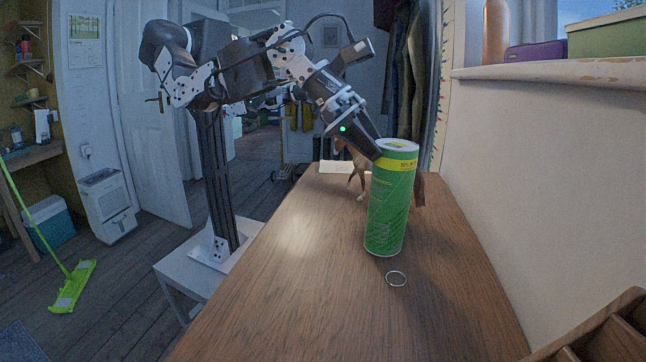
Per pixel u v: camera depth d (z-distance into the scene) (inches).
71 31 40.73
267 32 12.90
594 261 5.51
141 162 66.96
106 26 51.18
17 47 38.17
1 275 31.61
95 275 43.35
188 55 17.75
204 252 31.80
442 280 12.21
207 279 27.44
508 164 13.72
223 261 30.28
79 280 39.12
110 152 62.27
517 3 18.14
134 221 63.11
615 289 4.22
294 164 123.94
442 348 8.21
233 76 13.79
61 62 40.82
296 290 12.00
